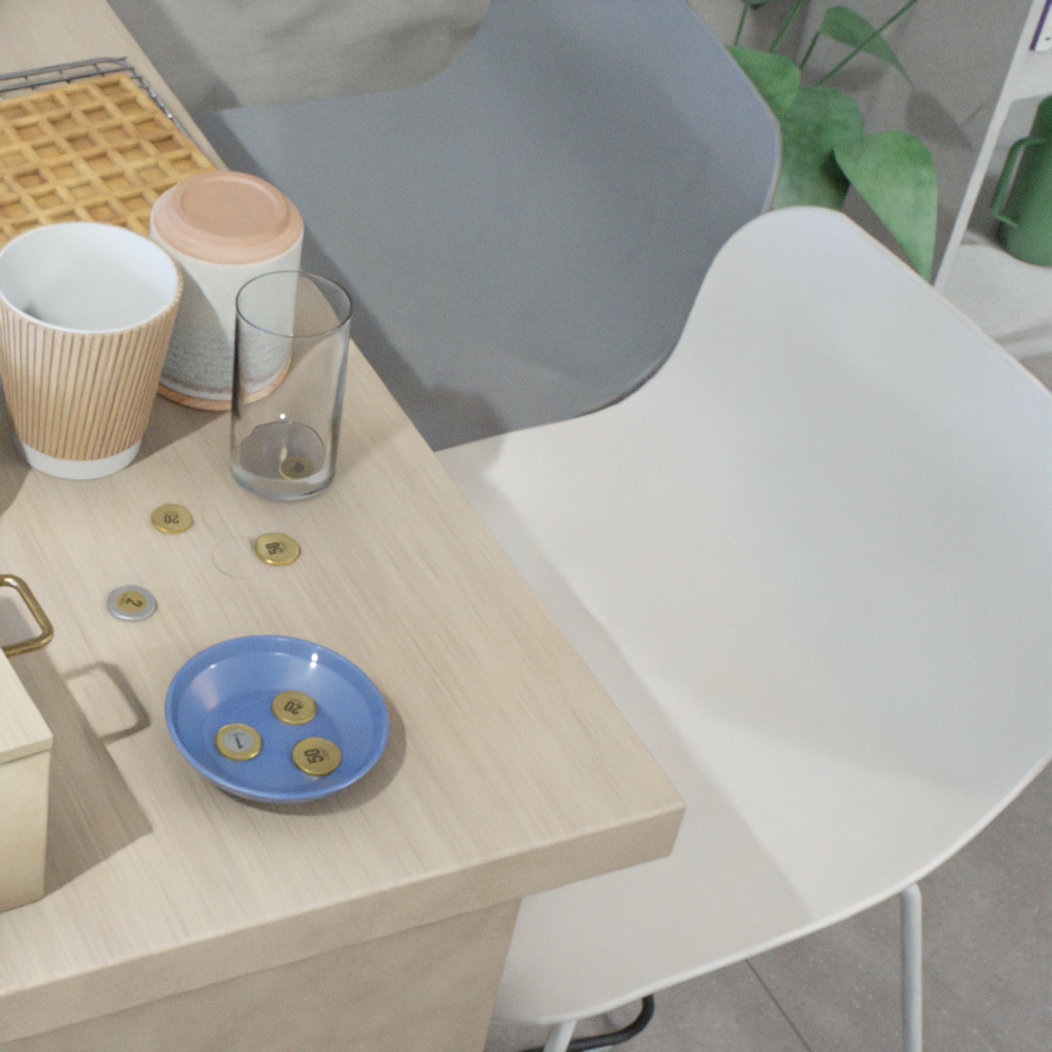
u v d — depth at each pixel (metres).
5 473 1.330
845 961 2.401
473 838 1.154
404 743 1.197
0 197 1.466
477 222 1.989
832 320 1.648
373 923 1.146
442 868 1.140
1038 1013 2.367
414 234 1.988
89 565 1.279
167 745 1.188
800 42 3.098
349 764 1.170
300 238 1.334
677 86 1.842
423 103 2.070
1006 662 1.527
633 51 1.896
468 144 2.036
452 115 2.054
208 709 1.198
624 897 1.468
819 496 1.668
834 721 1.589
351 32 2.830
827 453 1.663
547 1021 1.401
